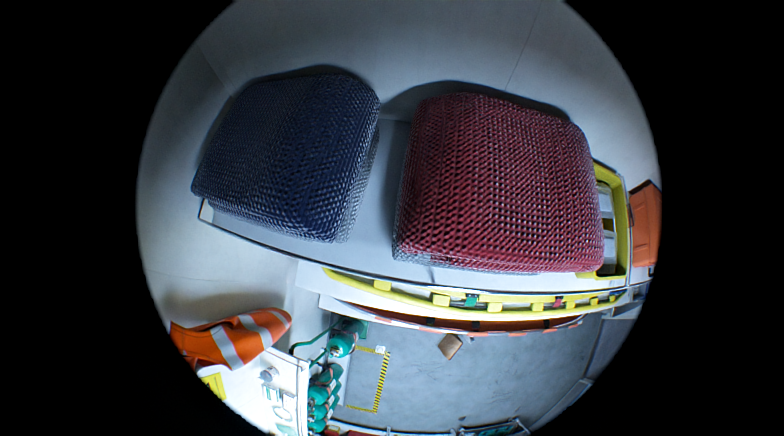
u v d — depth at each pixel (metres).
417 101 0.413
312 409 0.875
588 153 0.260
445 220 0.247
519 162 0.267
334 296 0.788
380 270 0.389
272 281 0.806
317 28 0.252
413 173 0.294
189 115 0.285
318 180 0.258
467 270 0.360
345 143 0.289
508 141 0.277
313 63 0.334
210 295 0.421
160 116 0.186
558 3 0.112
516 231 0.238
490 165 0.262
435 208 0.256
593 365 1.376
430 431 1.350
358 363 1.665
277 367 0.632
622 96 0.185
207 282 0.416
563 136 0.265
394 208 0.423
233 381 0.407
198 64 0.239
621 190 0.356
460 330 1.145
